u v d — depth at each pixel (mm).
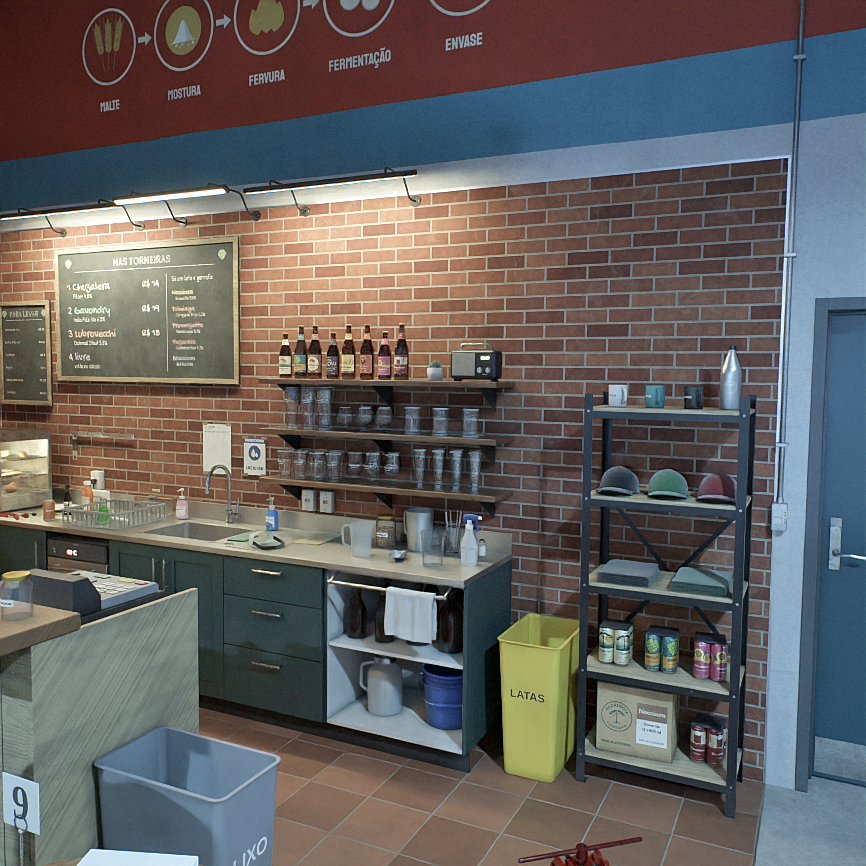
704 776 3368
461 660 3669
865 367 3467
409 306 4222
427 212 4144
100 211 5137
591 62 3735
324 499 4471
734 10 3459
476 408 4092
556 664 3502
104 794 2437
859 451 3496
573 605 3933
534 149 3877
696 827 3242
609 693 3561
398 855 3033
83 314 5236
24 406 5559
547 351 3911
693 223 3583
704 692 3335
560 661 3519
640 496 3475
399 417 4288
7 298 5565
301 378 4504
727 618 3623
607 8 3689
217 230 4741
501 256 3983
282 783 3549
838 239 3340
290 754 3815
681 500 3378
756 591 3563
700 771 3410
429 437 3937
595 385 3818
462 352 3962
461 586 3523
